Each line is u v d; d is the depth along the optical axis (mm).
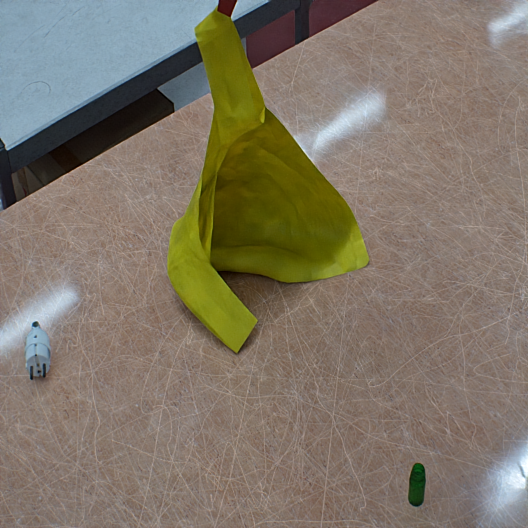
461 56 1812
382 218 1511
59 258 1454
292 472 1197
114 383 1291
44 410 1258
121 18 1922
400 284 1415
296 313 1378
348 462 1206
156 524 1144
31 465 1198
